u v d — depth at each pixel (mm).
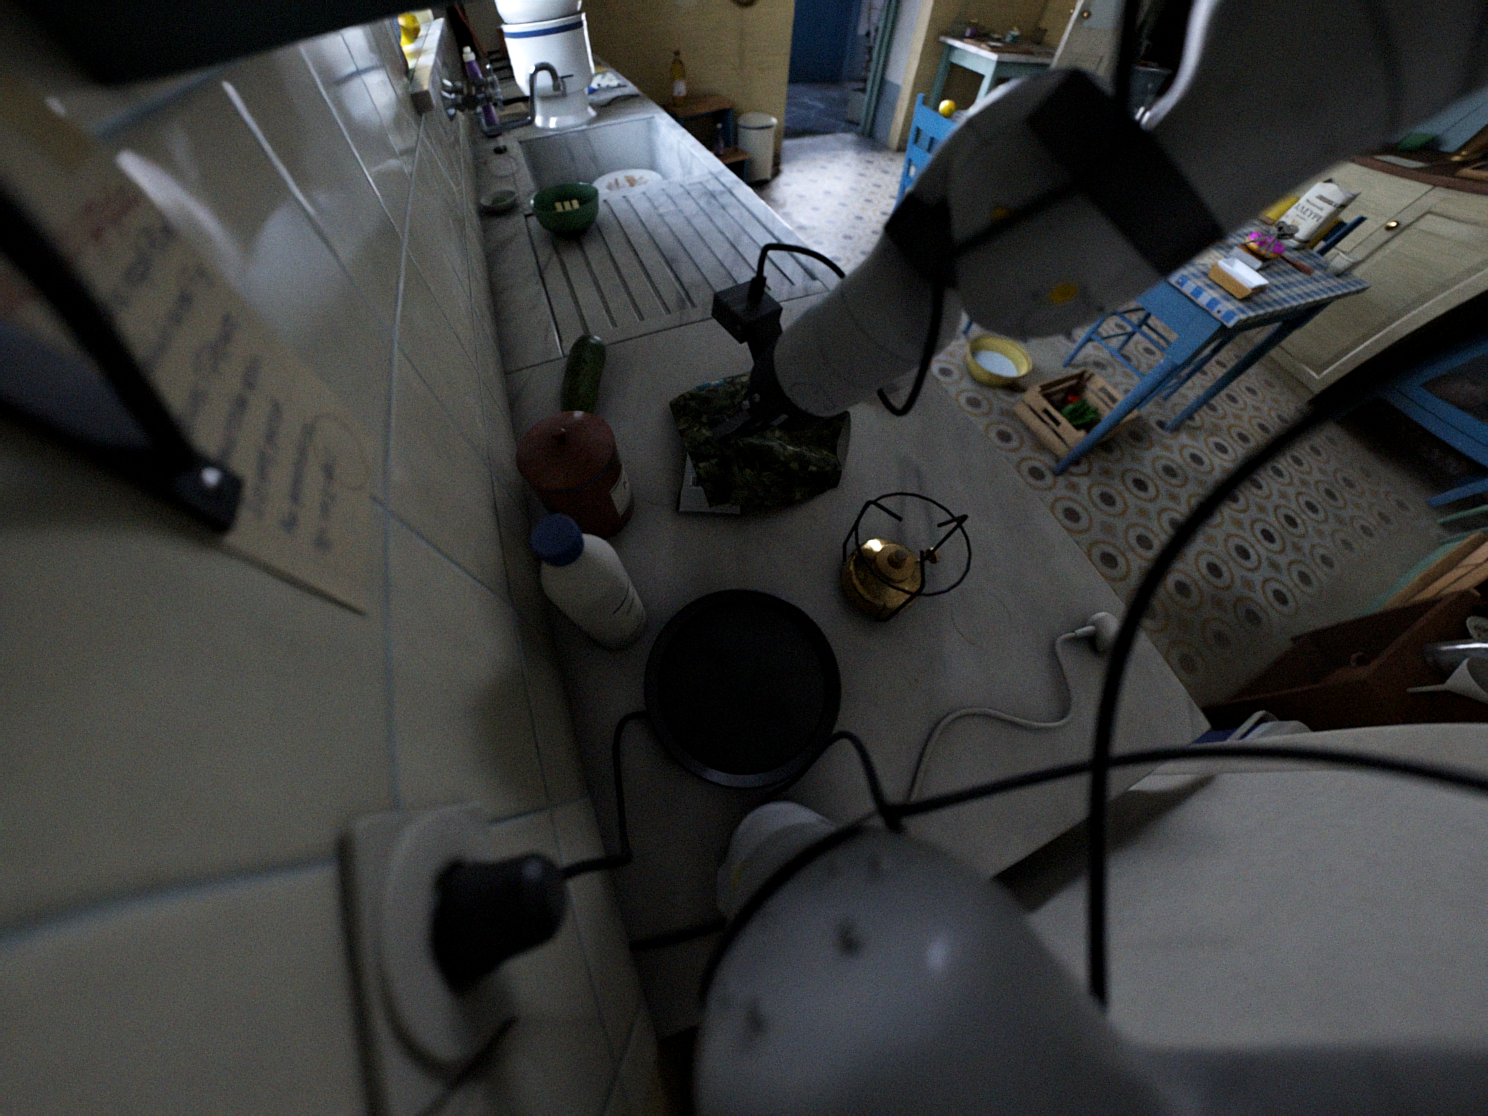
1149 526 1452
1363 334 1489
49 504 67
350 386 203
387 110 374
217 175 132
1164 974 197
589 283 733
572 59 987
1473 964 138
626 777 368
